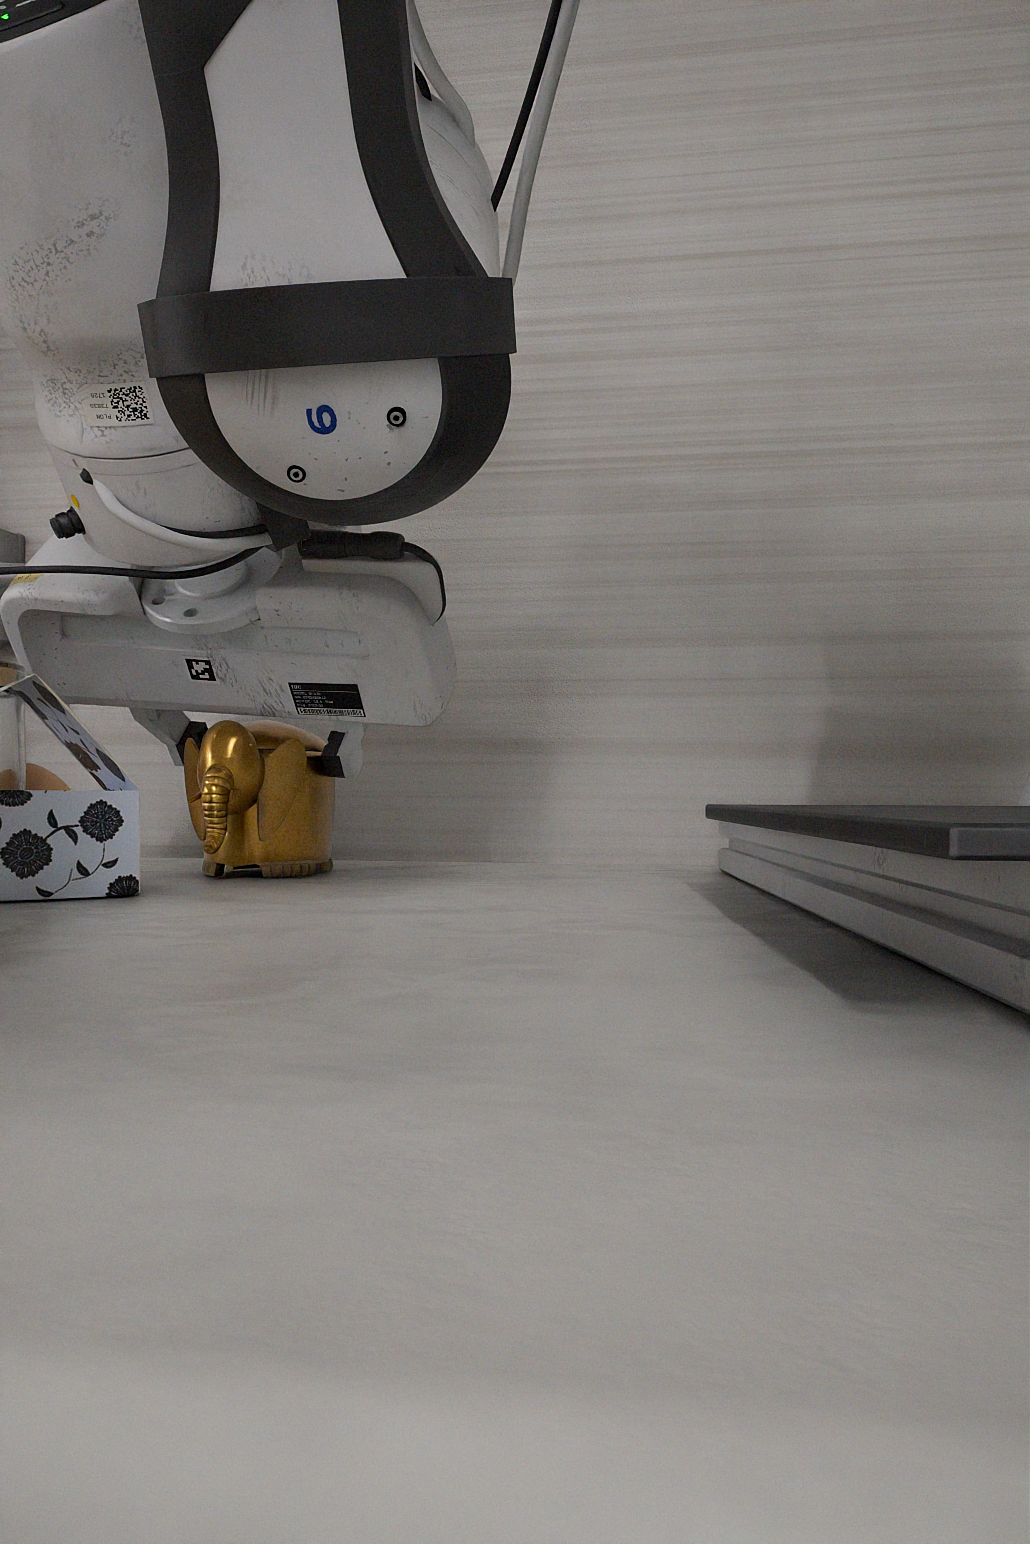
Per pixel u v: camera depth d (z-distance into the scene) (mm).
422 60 367
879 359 734
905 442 732
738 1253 101
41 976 250
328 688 499
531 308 770
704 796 750
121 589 476
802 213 742
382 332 288
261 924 350
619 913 387
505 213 773
